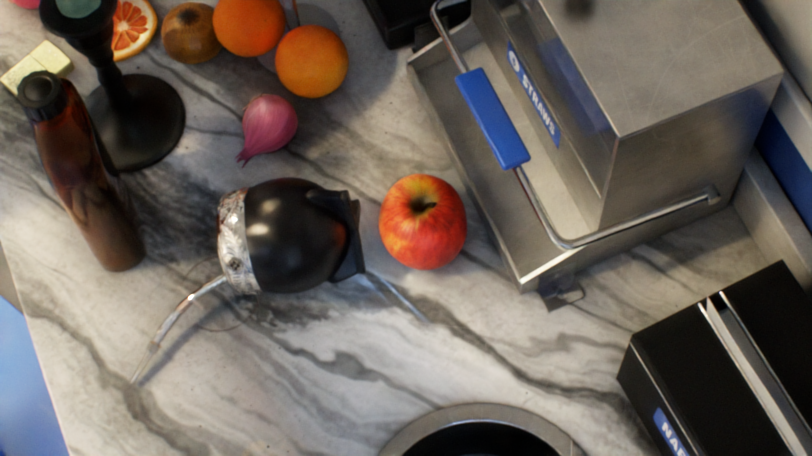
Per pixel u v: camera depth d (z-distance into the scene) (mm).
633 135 832
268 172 1064
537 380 977
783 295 896
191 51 1098
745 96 852
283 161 1068
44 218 1055
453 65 1094
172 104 1088
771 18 887
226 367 993
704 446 852
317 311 1009
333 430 967
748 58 847
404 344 994
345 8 1131
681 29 859
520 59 972
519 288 999
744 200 1004
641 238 1009
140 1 1138
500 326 997
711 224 1026
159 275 1029
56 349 1005
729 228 1024
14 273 1035
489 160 1053
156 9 1140
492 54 1043
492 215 1032
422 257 976
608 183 885
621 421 960
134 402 983
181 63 1114
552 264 979
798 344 880
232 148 1076
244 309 1013
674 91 839
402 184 987
